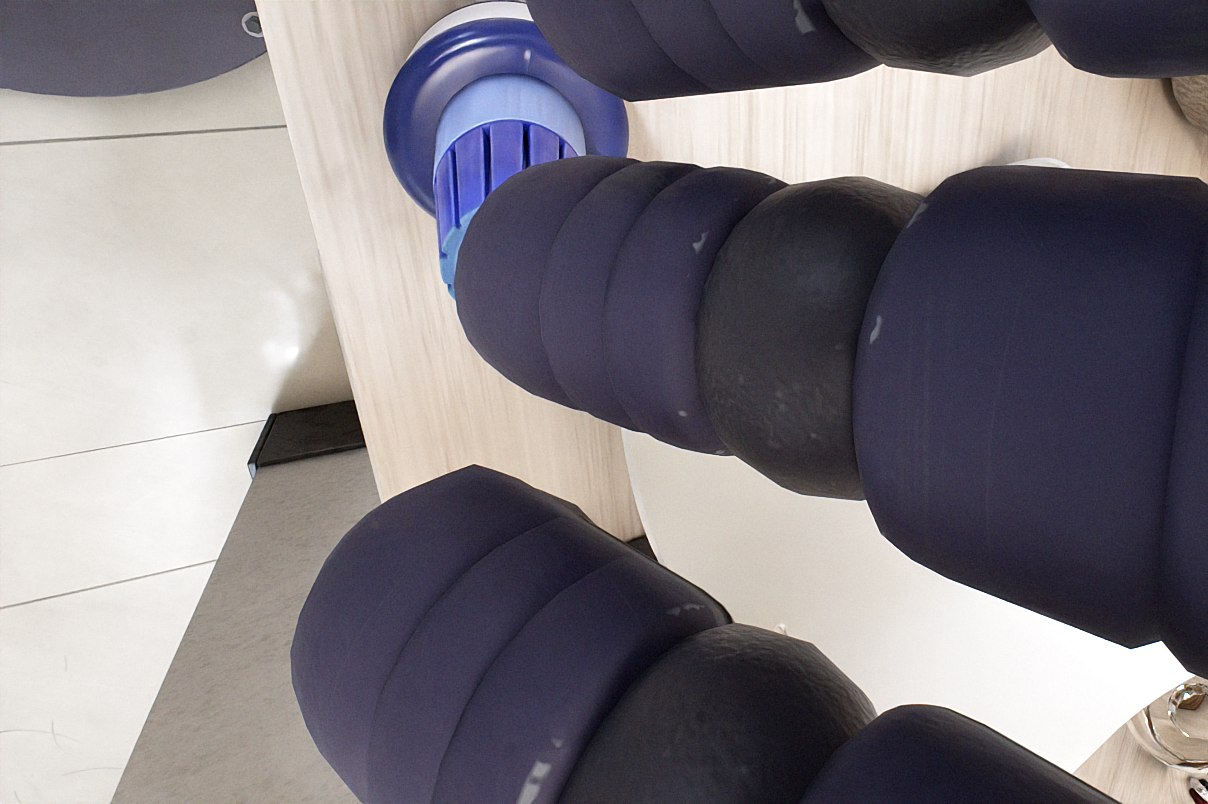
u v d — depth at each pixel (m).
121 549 0.976
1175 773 0.320
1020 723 0.169
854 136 0.188
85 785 1.084
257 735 0.616
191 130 0.831
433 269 0.164
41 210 0.812
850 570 0.172
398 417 0.174
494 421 0.183
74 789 1.081
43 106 0.780
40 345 0.859
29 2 0.709
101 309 0.866
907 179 0.198
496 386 0.180
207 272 0.889
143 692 1.062
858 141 0.189
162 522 0.981
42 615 0.973
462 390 0.177
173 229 0.861
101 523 0.956
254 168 0.866
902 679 0.164
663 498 0.151
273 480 0.879
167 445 0.947
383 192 0.155
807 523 0.174
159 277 0.874
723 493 0.165
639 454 0.146
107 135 0.807
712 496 0.162
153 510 0.972
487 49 0.121
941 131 0.196
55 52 0.729
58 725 1.036
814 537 0.173
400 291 0.164
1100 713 0.177
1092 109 0.211
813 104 0.181
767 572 0.163
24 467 0.901
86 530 0.953
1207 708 0.314
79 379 0.886
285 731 0.619
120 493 0.950
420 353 0.170
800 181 0.188
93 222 0.832
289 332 0.947
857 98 0.184
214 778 0.586
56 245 0.828
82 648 1.008
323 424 0.958
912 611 0.173
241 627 0.704
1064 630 0.185
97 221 0.833
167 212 0.853
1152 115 0.220
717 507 0.162
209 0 0.755
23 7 0.709
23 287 0.833
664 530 0.148
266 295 0.921
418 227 0.160
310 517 0.829
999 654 0.176
